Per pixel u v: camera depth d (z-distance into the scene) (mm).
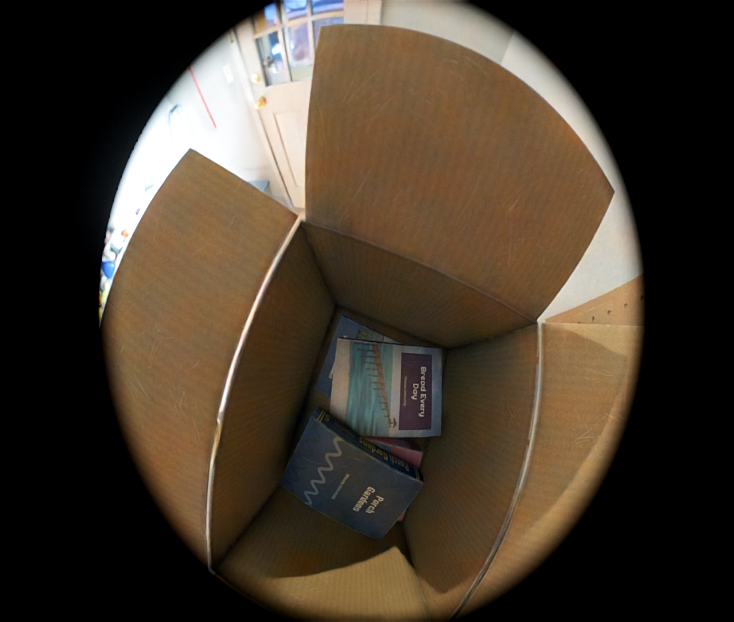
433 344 333
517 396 126
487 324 171
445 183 91
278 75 562
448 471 185
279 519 149
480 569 57
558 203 66
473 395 200
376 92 68
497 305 133
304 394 274
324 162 101
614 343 54
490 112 57
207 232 86
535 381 110
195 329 79
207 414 77
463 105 60
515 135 58
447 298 160
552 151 51
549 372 101
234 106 580
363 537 175
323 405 286
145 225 51
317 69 61
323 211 125
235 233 99
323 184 111
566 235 74
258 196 110
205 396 78
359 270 177
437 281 142
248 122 712
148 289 56
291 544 119
